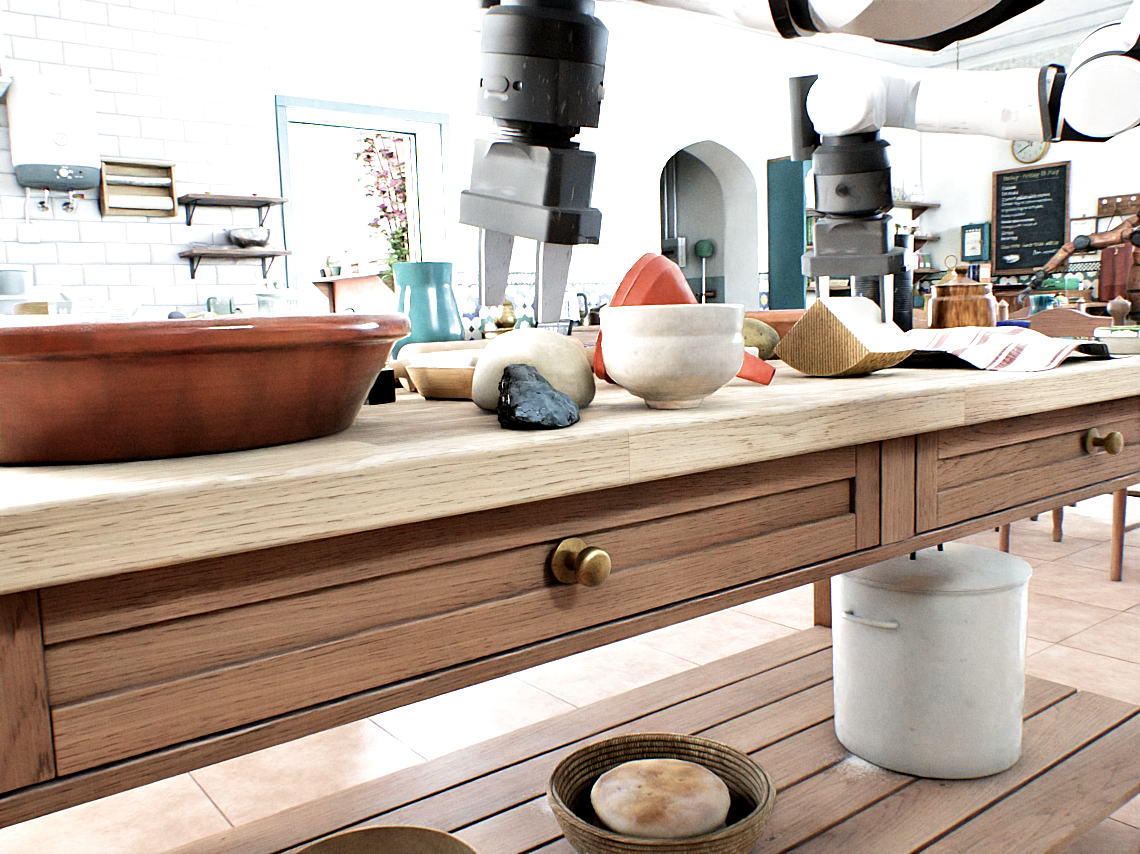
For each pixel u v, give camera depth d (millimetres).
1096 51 917
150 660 567
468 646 694
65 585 530
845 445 874
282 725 612
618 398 956
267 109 4877
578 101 643
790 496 913
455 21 5490
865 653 1487
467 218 704
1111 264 7119
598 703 1777
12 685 517
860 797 1405
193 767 579
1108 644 2540
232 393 615
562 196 659
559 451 674
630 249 6402
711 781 1293
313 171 8116
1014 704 1463
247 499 541
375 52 5207
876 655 1471
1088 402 1157
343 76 5106
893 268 1101
